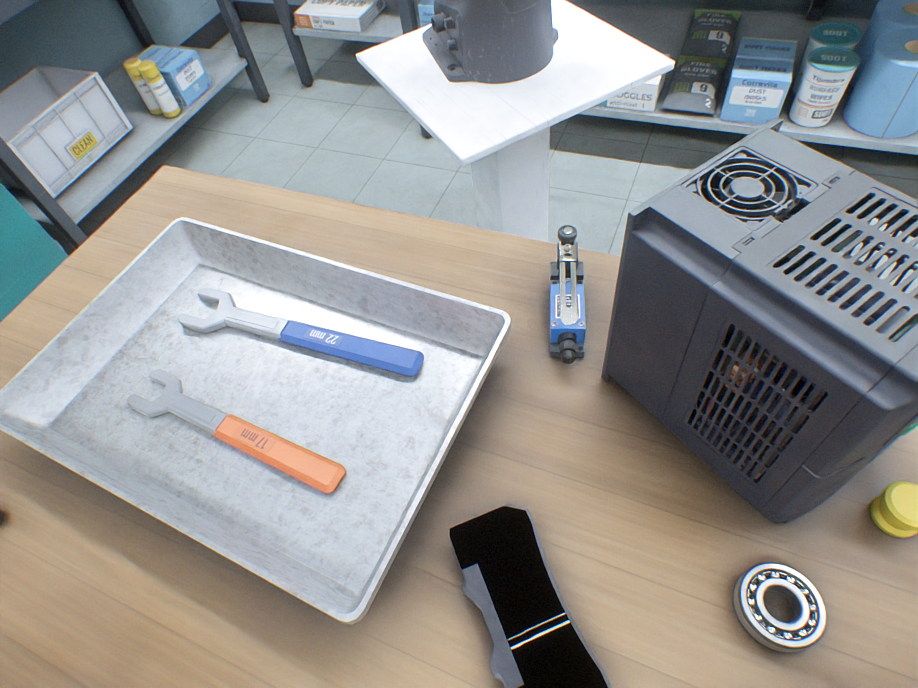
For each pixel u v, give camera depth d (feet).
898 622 1.087
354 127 7.458
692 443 1.276
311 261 1.677
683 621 1.133
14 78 6.843
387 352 1.554
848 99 5.519
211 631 1.230
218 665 1.189
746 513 1.239
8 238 5.335
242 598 1.264
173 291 1.853
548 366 1.523
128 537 1.382
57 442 1.495
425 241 1.865
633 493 1.295
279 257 1.732
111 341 1.720
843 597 1.123
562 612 1.119
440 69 2.752
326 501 1.361
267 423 1.510
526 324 1.615
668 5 7.041
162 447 1.506
